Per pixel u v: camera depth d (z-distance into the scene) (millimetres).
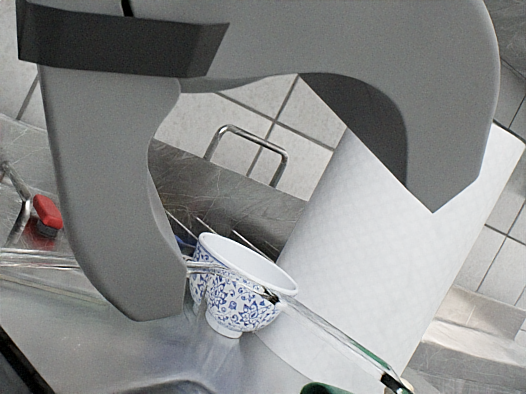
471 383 785
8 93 566
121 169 108
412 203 413
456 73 111
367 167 437
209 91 118
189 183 585
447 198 144
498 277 999
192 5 94
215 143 582
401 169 129
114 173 109
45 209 448
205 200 599
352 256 426
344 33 101
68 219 115
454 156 131
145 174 110
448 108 117
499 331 983
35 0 89
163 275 134
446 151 128
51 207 459
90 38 92
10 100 568
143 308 144
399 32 103
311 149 740
